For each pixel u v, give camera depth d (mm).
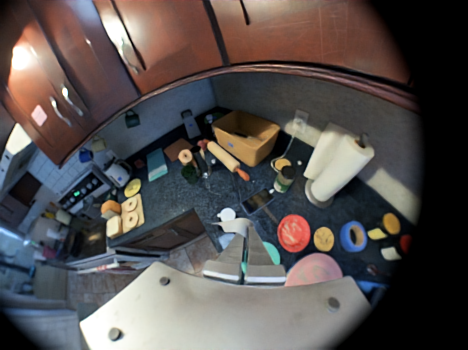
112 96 395
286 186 328
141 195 675
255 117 580
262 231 314
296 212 291
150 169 819
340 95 137
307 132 344
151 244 707
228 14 131
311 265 130
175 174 702
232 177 539
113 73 343
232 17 132
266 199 386
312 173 315
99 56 273
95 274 906
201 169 577
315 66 83
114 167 706
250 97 587
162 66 319
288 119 420
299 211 286
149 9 166
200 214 467
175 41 247
